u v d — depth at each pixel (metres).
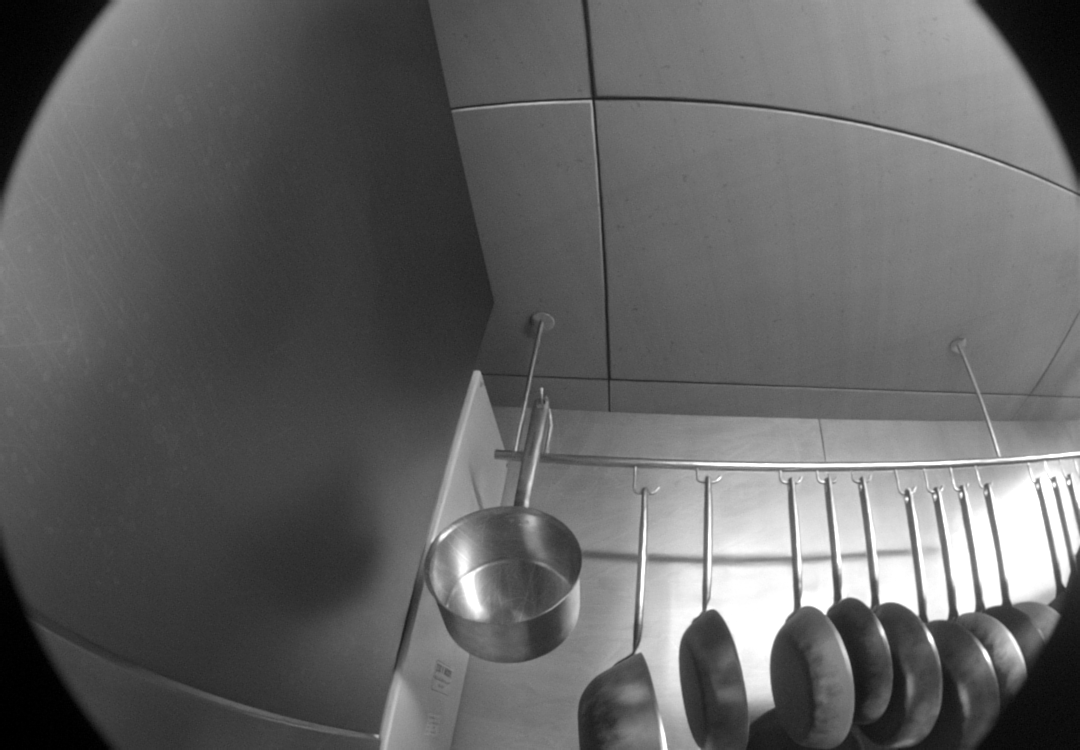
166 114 0.221
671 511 1.016
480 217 0.848
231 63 0.266
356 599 0.493
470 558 0.656
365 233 0.502
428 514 0.699
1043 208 0.546
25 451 0.145
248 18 0.266
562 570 0.648
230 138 0.287
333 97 0.406
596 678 0.543
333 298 0.454
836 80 0.550
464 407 0.855
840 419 1.094
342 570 0.470
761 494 1.008
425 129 0.619
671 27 0.555
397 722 0.547
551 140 0.722
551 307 0.982
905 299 0.803
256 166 0.323
